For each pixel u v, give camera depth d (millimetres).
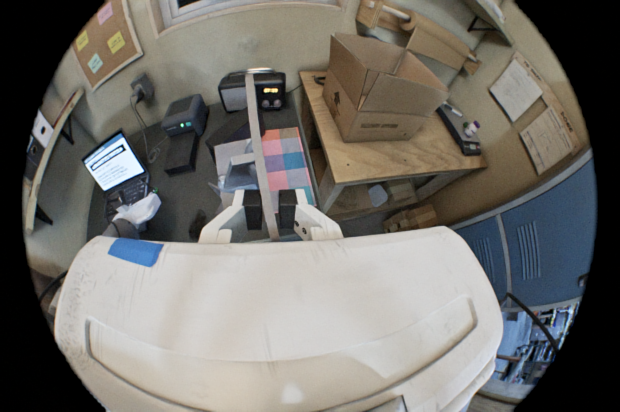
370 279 50
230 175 107
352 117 404
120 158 372
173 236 450
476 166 581
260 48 474
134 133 557
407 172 491
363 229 1321
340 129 491
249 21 351
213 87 576
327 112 532
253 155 85
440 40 339
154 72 368
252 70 477
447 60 427
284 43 477
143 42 220
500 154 514
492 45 252
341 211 1009
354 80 329
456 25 295
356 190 1066
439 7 240
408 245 63
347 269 53
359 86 319
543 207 161
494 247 355
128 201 437
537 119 208
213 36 359
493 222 361
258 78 504
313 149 1130
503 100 371
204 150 560
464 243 67
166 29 244
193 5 226
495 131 506
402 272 53
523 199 237
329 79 464
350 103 393
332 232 76
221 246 53
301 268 51
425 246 64
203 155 552
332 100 485
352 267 53
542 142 220
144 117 531
